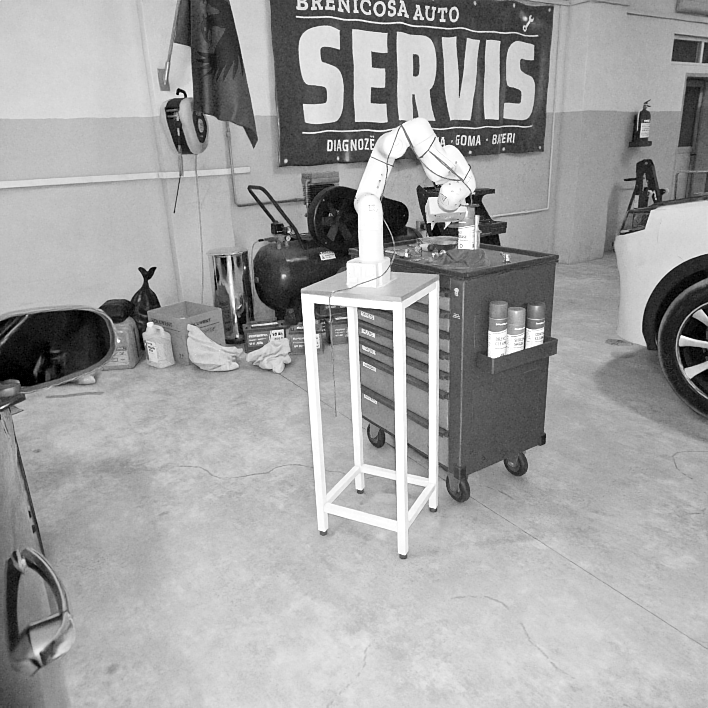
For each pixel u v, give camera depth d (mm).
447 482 2400
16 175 3844
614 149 7044
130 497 2517
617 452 2704
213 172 4390
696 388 2967
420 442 2404
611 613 1794
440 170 1844
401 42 5074
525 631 1742
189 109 3810
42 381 1082
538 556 2053
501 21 5598
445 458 2284
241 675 1638
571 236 6640
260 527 2278
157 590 1972
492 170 6075
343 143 5048
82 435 3100
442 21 5246
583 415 3077
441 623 1785
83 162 4035
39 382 1081
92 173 4082
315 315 4502
